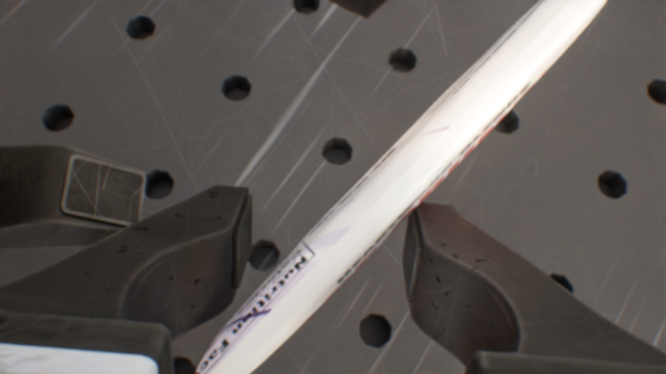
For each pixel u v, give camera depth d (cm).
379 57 24.0
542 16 12.2
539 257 21.7
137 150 22.2
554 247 21.8
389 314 20.7
